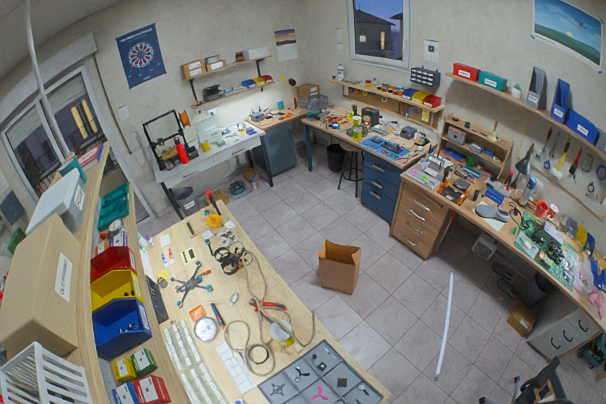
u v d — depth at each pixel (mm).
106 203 843
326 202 2573
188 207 2490
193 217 1309
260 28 2166
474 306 1483
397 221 1942
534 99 869
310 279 1900
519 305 1268
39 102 1019
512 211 1237
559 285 757
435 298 1618
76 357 164
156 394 297
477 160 1687
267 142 2599
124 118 1818
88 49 1099
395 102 2107
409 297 1668
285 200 2658
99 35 1152
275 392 621
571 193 954
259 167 3222
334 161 2859
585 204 845
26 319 108
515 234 1096
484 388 968
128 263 604
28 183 1255
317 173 2986
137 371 337
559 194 1076
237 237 1168
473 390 990
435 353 1292
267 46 2358
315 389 624
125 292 515
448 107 1684
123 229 718
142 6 1260
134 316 470
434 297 1626
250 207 2625
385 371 1273
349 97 2578
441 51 1430
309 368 684
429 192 1469
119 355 384
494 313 1385
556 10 400
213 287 958
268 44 2349
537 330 1023
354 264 1500
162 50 1694
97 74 1373
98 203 845
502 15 811
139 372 338
